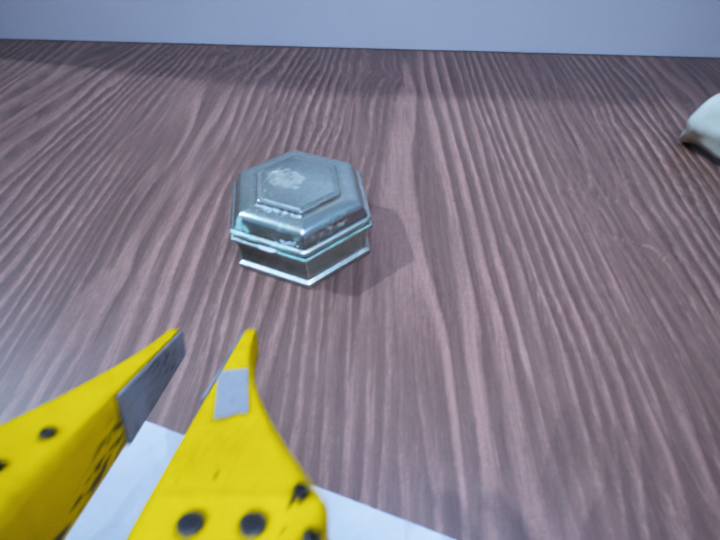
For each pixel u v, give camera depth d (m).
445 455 0.228
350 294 0.301
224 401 0.096
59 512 0.081
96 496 0.213
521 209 0.364
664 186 0.387
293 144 0.430
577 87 0.519
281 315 0.288
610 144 0.434
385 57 0.575
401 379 0.257
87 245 0.332
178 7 0.565
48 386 0.253
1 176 0.391
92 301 0.295
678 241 0.339
